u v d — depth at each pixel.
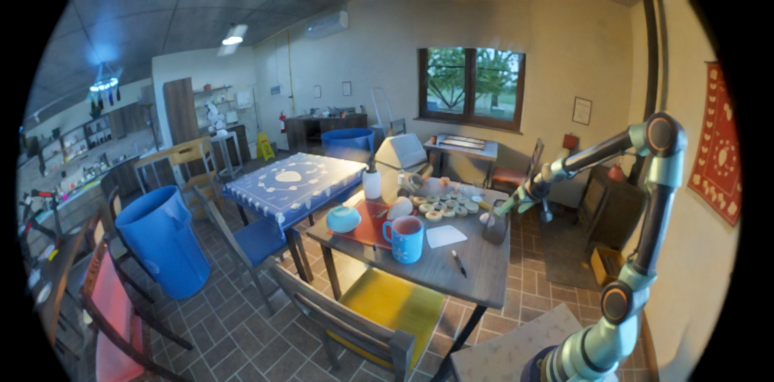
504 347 0.374
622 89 1.124
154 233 0.856
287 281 0.426
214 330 0.935
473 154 1.816
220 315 1.053
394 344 0.284
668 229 0.543
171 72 2.432
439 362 0.874
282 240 0.875
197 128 2.943
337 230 0.755
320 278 1.469
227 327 0.984
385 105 2.912
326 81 3.253
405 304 0.782
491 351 0.373
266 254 1.053
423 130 2.779
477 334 0.996
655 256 0.109
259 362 0.824
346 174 1.310
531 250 1.577
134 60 1.588
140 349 0.348
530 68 1.729
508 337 0.396
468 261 0.628
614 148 0.200
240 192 1.121
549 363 0.236
